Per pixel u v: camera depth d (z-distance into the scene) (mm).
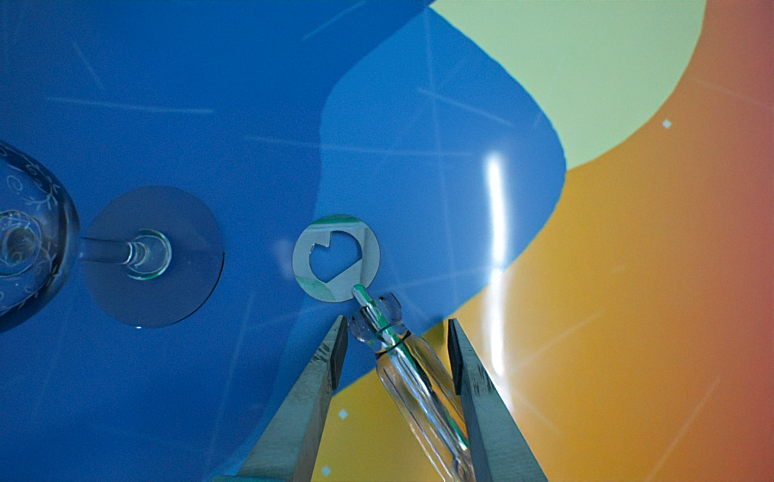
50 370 189
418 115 197
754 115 191
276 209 194
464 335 157
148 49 206
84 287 193
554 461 176
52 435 186
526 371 181
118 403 186
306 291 180
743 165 188
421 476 178
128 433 185
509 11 201
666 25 198
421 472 178
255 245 192
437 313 186
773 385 177
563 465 176
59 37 209
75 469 184
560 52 198
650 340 181
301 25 205
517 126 194
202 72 204
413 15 203
